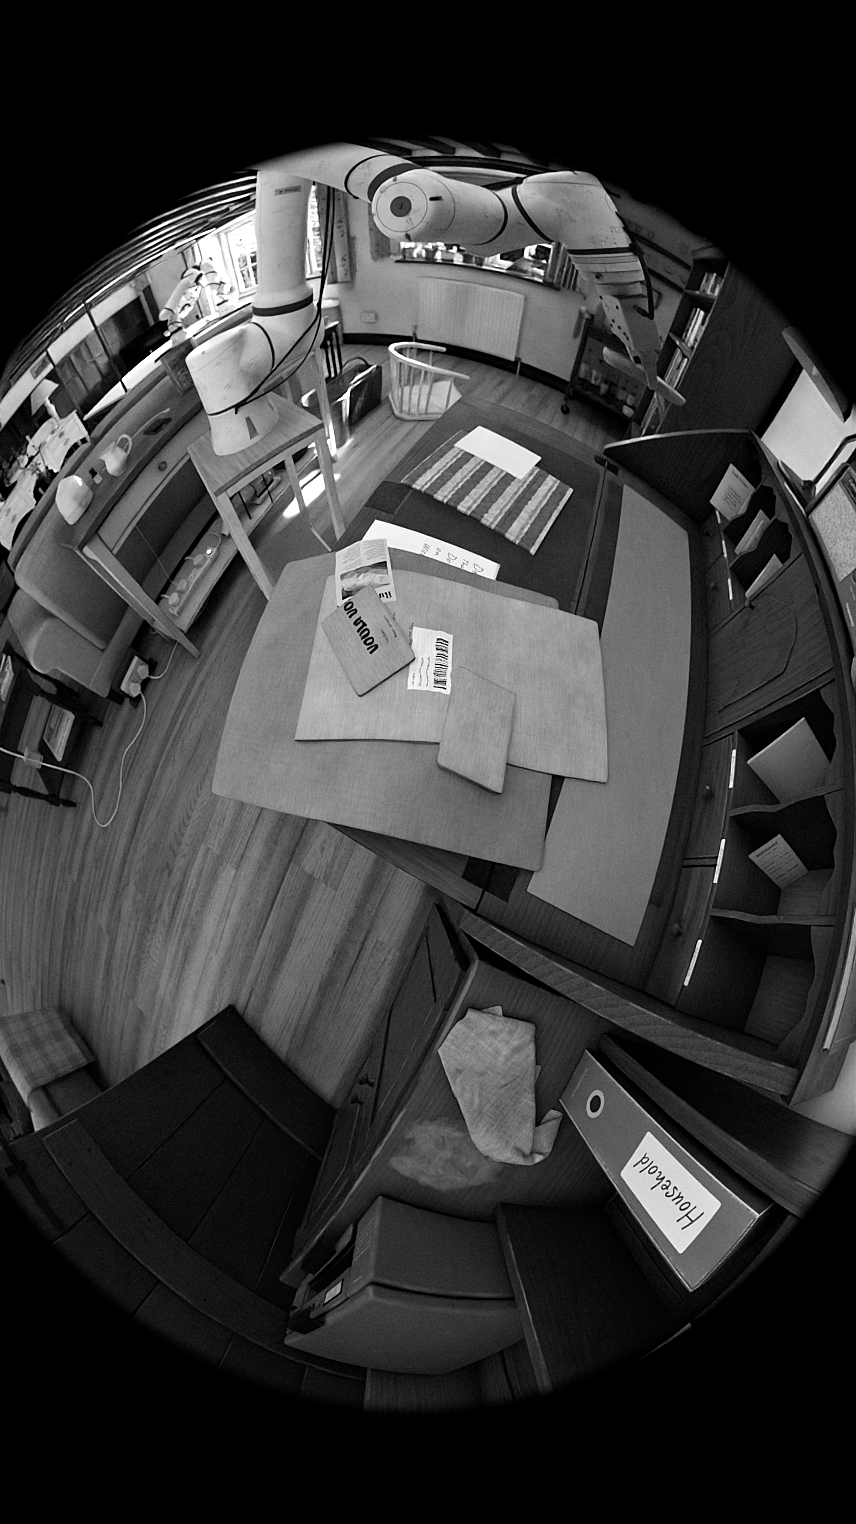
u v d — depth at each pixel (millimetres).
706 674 427
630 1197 130
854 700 110
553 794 393
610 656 424
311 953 1080
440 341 1675
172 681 1260
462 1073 332
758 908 280
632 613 439
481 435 510
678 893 359
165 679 1263
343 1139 563
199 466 585
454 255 895
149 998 1019
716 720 378
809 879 227
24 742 1231
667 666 424
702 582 465
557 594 443
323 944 1086
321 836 1149
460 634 405
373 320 1618
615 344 931
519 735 390
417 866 381
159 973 1043
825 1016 67
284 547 1075
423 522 466
